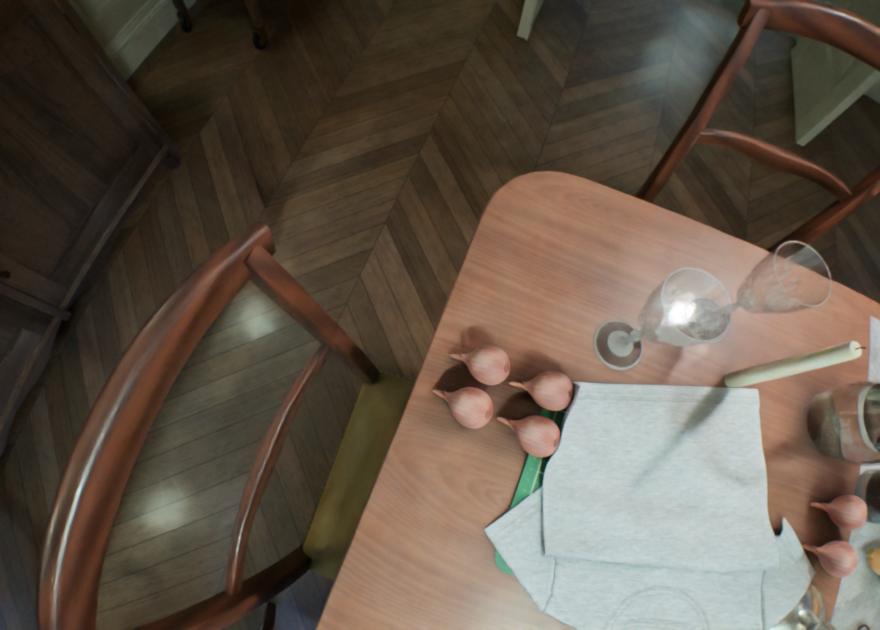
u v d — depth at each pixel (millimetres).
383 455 733
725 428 476
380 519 442
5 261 933
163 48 1624
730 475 457
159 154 1313
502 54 1637
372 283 1325
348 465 735
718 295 530
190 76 1574
